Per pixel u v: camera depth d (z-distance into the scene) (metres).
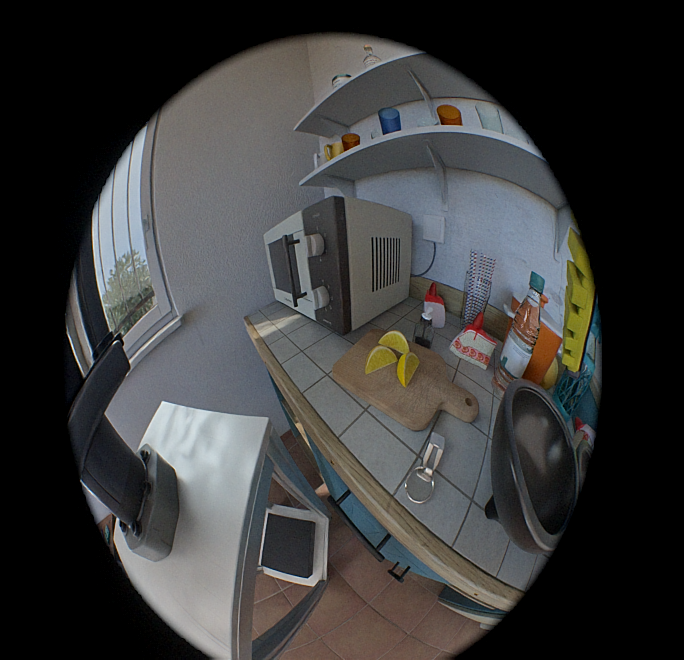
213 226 0.406
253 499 0.139
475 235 0.266
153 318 0.371
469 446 0.154
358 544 0.620
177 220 0.278
